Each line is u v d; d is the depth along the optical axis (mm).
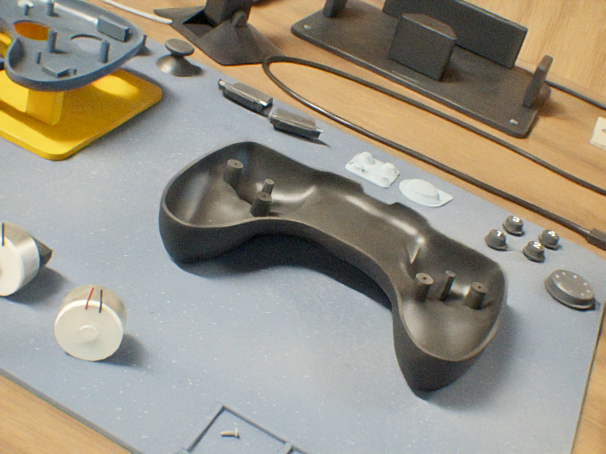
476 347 405
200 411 341
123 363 350
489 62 772
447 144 619
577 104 767
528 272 501
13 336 344
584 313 482
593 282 513
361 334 410
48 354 342
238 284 413
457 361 370
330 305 421
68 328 338
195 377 355
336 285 436
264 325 394
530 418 396
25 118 469
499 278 440
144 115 519
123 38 522
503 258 505
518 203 572
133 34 525
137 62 573
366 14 781
